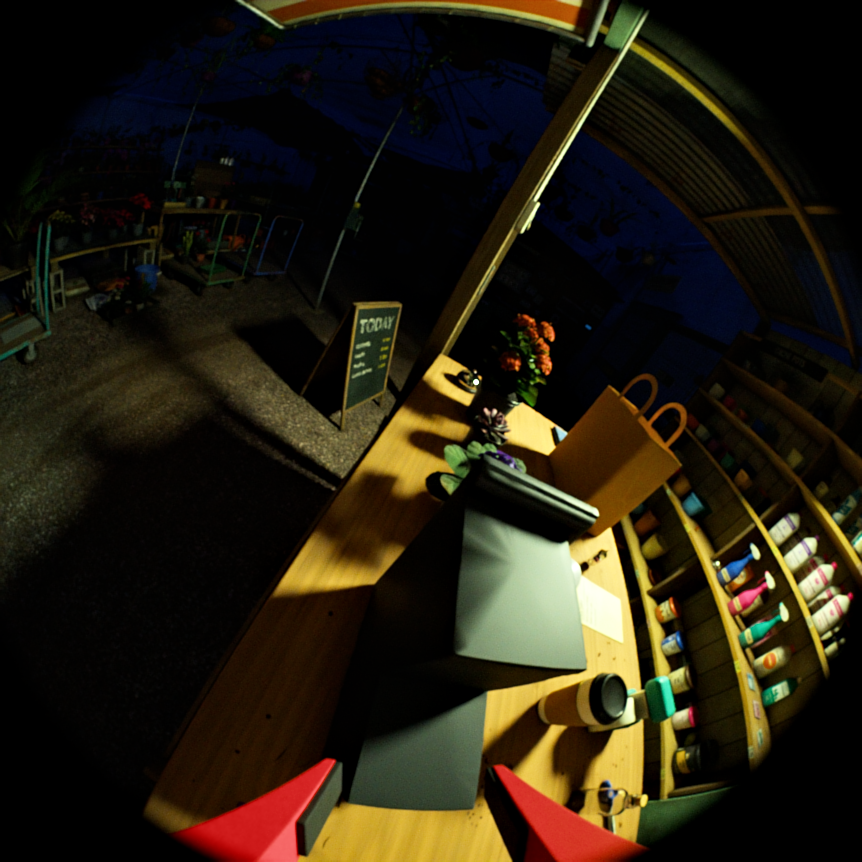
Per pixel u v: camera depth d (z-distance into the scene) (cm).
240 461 130.3
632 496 49.8
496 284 456.8
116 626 49.5
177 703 44.8
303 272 405.9
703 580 98.9
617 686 19.3
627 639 37.2
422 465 50.4
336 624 25.2
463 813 11.8
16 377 61.1
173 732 36.0
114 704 29.5
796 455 62.0
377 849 7.1
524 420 87.3
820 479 49.6
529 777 16.0
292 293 320.1
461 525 15.6
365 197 946.8
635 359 300.4
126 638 49.1
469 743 12.2
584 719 17.8
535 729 21.6
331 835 7.4
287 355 216.9
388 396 238.7
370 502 39.5
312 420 177.3
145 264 176.1
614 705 17.4
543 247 397.2
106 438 91.5
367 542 34.5
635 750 18.8
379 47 125.8
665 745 43.3
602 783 14.5
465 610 11.4
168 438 115.2
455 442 60.4
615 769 16.4
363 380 182.2
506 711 23.0
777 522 68.7
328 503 57.4
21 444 52.8
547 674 10.6
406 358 313.0
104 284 151.3
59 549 48.8
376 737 11.1
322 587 27.6
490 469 17.2
